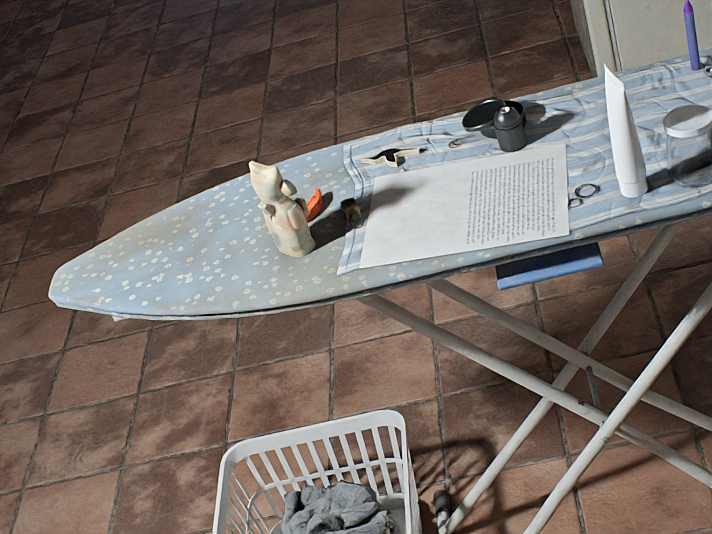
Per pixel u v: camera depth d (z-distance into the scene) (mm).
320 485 2550
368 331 2914
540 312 2795
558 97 1801
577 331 2703
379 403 2700
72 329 3283
